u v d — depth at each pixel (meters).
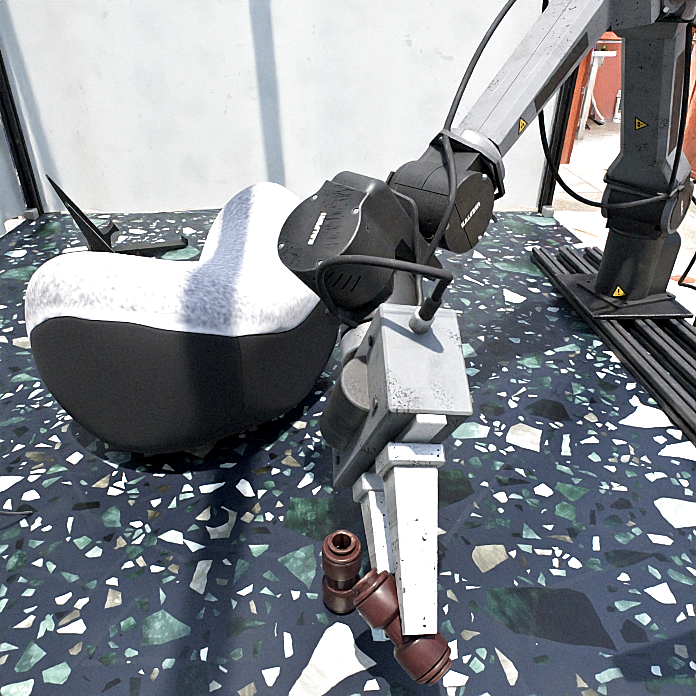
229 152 1.065
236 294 0.436
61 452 0.499
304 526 0.430
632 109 0.578
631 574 0.397
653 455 0.505
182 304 0.405
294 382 0.512
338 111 1.039
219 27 0.959
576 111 4.962
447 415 0.282
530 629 0.360
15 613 0.365
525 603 0.376
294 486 0.466
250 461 0.492
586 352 0.658
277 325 0.462
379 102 1.030
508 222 1.067
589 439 0.523
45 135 1.023
